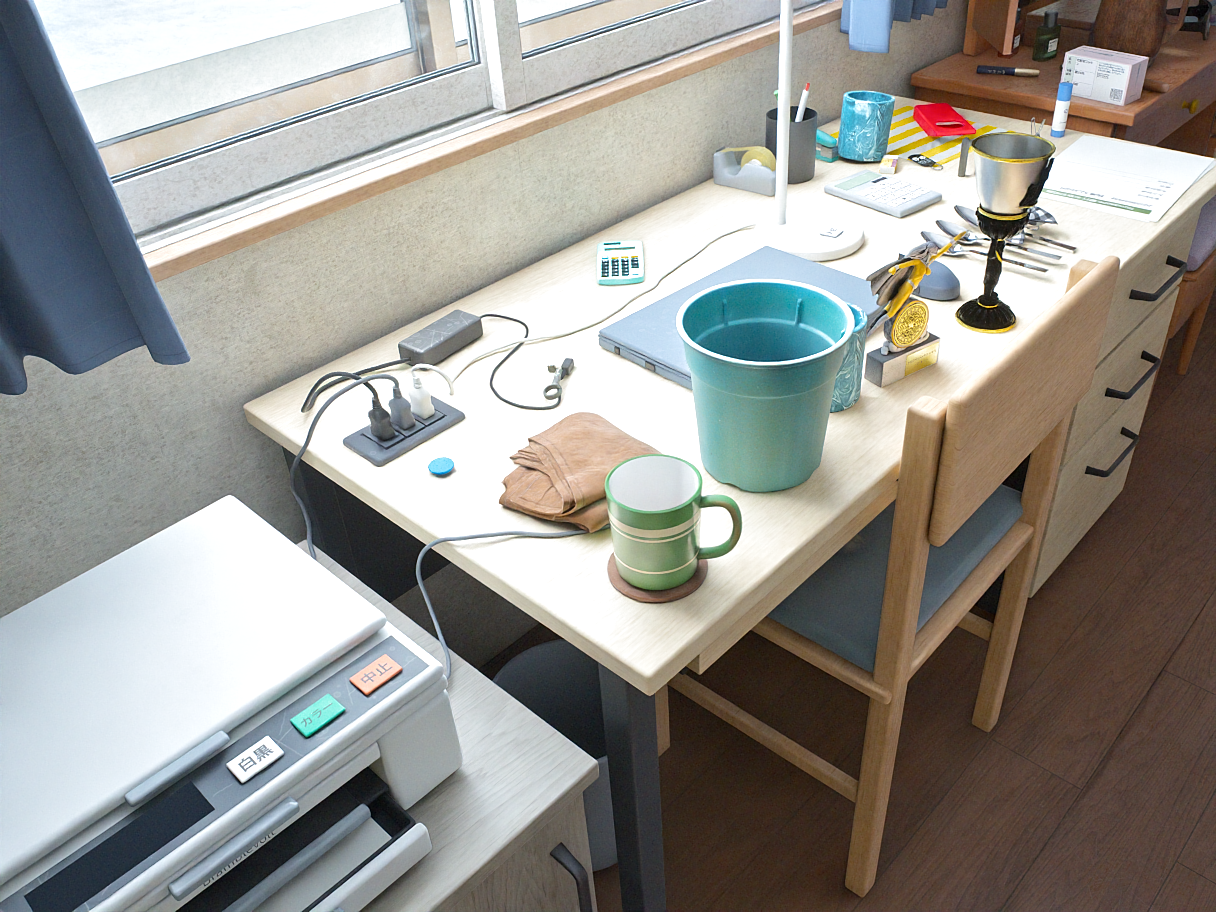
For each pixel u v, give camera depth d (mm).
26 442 1039
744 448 966
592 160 1481
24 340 968
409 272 1316
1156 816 1480
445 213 1323
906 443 983
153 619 861
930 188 1586
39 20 760
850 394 1097
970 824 1492
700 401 975
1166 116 1953
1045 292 1292
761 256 1369
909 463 992
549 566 933
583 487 963
